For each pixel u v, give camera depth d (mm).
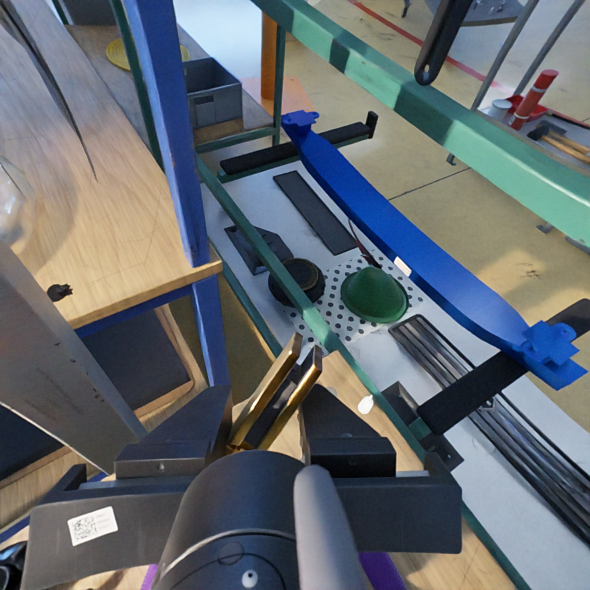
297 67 2888
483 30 3523
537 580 935
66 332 344
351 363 800
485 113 1991
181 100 367
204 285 582
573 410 1395
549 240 1933
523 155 335
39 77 819
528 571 940
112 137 725
